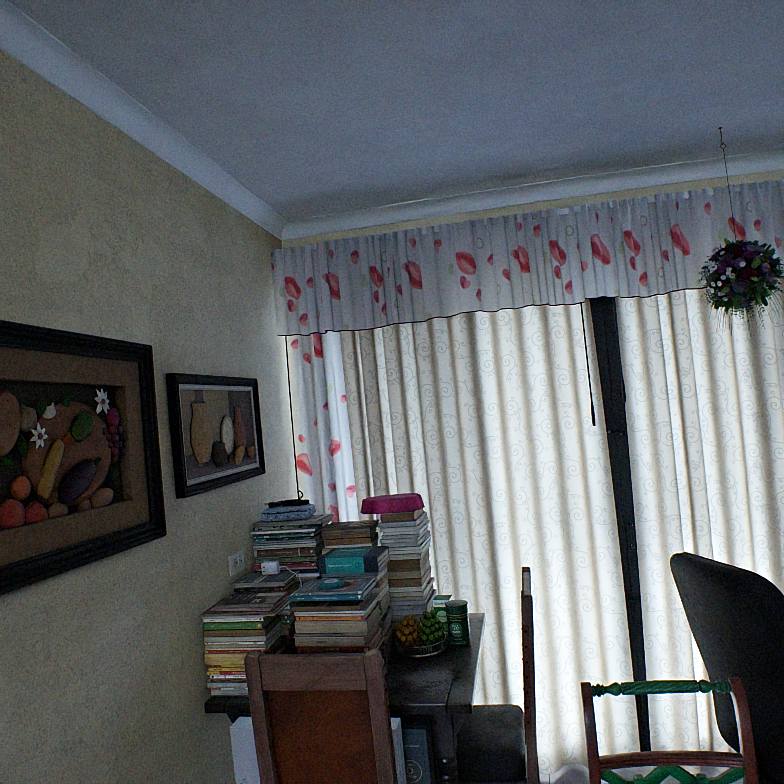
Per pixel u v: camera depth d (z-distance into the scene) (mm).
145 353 1704
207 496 2078
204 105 1819
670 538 2556
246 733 1729
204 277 2213
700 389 2643
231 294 2421
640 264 2564
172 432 1892
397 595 2308
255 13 1424
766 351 2505
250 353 2545
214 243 2316
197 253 2178
